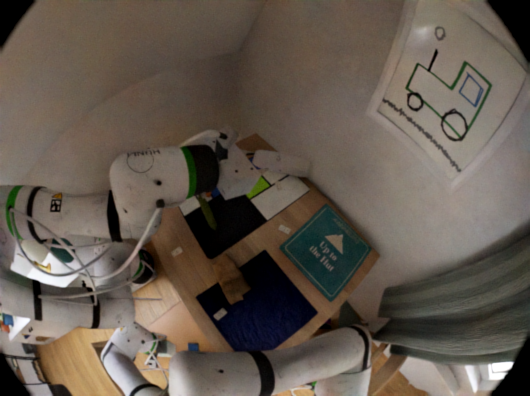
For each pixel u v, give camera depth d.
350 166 0.609
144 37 0.317
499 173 0.123
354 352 0.259
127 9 0.166
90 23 0.118
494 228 0.159
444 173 0.286
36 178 0.341
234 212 0.740
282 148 0.924
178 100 0.740
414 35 0.160
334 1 0.242
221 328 0.502
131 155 0.208
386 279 0.694
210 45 0.562
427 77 0.207
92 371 0.527
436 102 0.224
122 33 0.239
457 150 0.228
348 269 0.578
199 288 0.574
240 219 0.725
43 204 0.150
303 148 0.785
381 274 0.716
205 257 0.637
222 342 0.475
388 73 0.285
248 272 0.616
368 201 0.612
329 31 0.337
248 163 0.378
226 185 0.346
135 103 0.591
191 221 0.709
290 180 0.838
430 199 0.367
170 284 1.198
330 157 0.674
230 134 0.296
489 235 0.178
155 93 0.627
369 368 0.246
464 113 0.167
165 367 0.553
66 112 0.320
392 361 0.360
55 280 0.454
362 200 0.639
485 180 0.173
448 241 0.336
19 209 0.096
